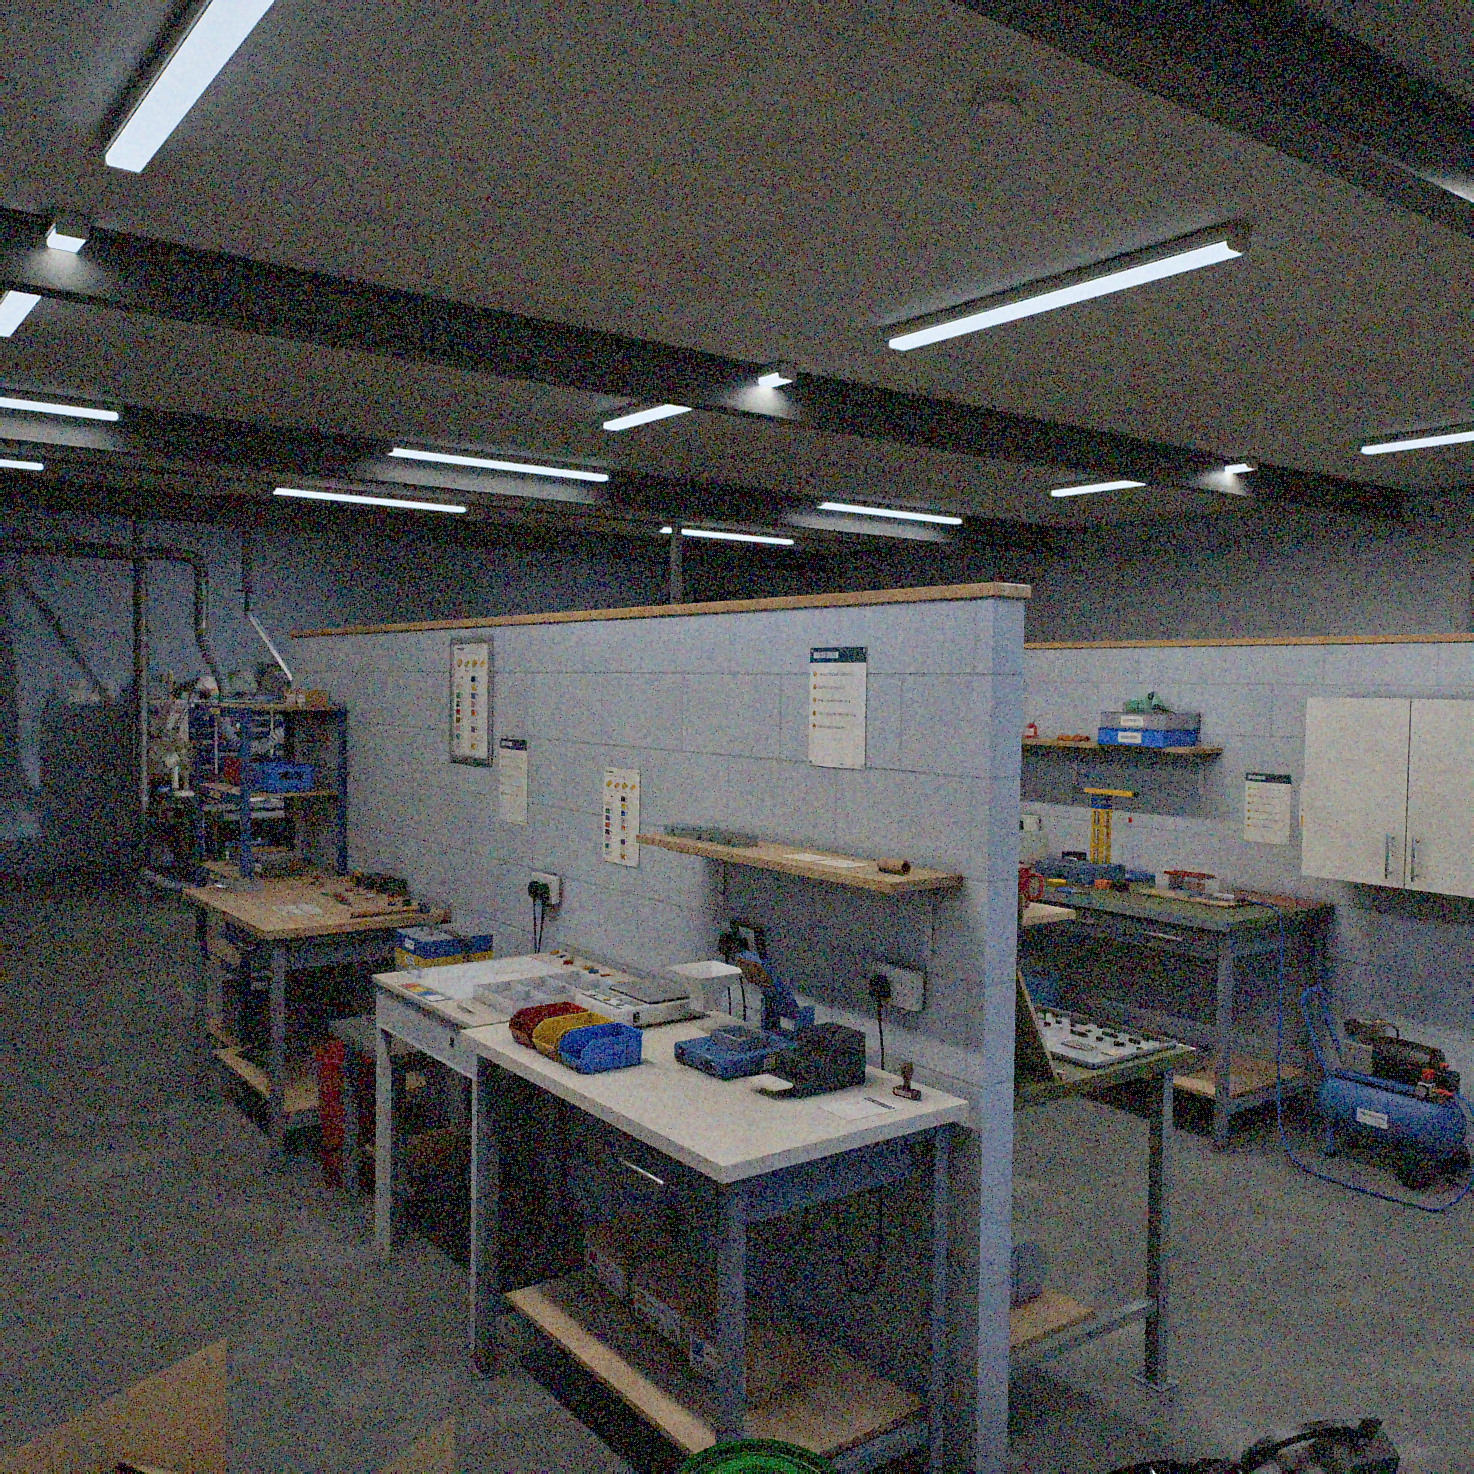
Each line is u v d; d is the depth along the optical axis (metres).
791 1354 2.921
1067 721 6.450
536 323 5.178
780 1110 2.742
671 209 3.945
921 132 3.377
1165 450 7.714
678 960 3.784
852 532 10.335
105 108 3.327
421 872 5.245
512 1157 4.191
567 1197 4.326
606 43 2.934
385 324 4.837
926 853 2.972
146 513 10.171
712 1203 2.526
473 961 4.301
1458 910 4.993
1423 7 2.755
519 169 3.658
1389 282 4.581
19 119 3.407
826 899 3.254
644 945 3.929
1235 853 5.731
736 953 3.126
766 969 3.054
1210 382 6.081
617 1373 2.990
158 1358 3.423
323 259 4.475
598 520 11.588
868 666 3.118
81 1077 5.774
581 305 4.962
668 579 15.378
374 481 8.028
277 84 3.169
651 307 4.974
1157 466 7.675
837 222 4.035
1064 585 11.754
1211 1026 5.840
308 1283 3.843
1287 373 5.897
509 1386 3.299
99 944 8.597
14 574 11.321
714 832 3.622
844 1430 2.778
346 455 7.905
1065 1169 4.822
